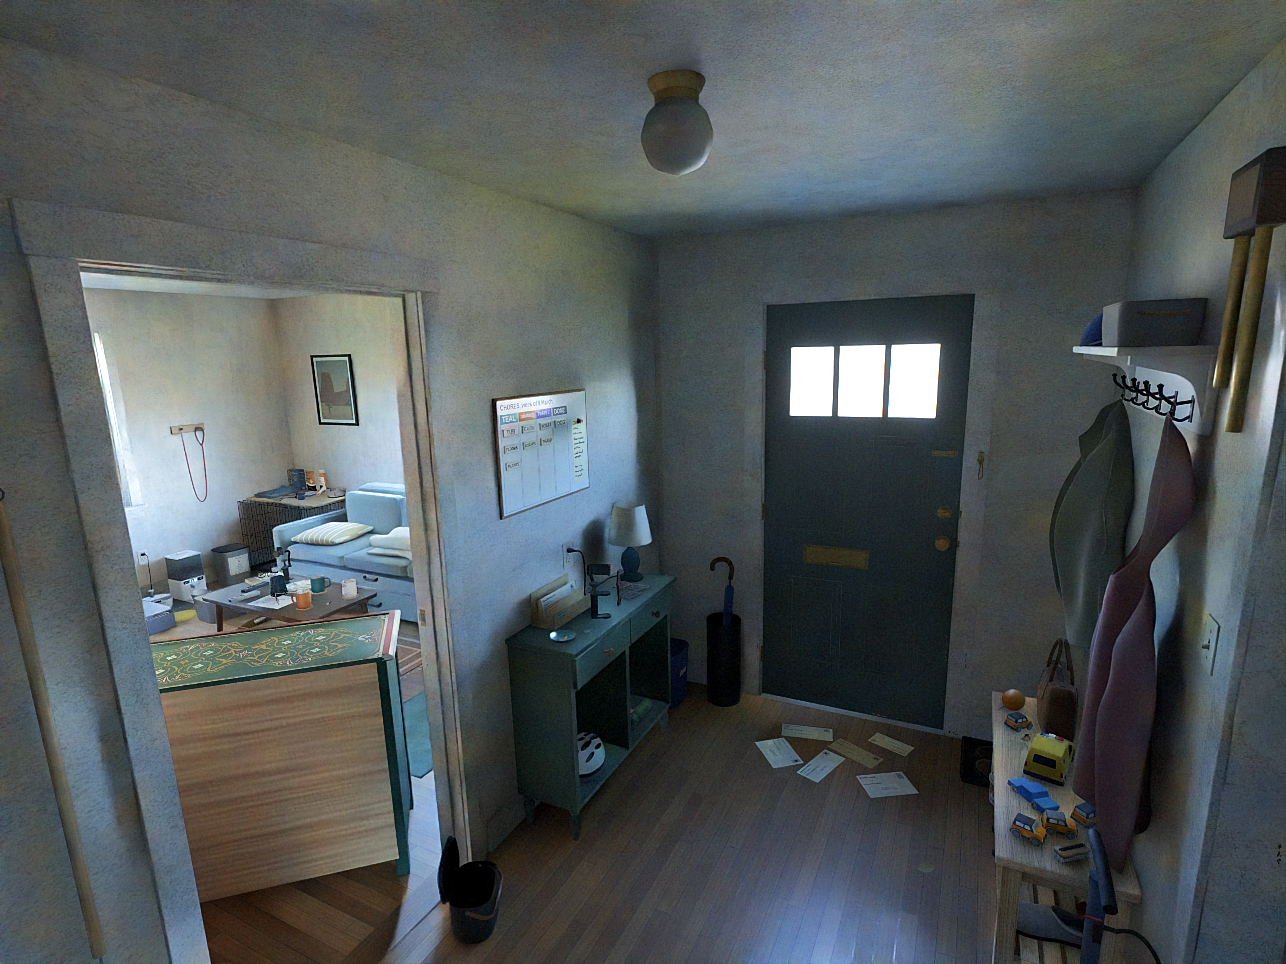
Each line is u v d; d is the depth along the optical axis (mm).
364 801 2336
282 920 2247
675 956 2075
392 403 5662
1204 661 1437
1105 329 1785
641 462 3469
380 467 5876
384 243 1906
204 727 2137
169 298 5318
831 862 2437
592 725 2960
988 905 2233
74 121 1249
